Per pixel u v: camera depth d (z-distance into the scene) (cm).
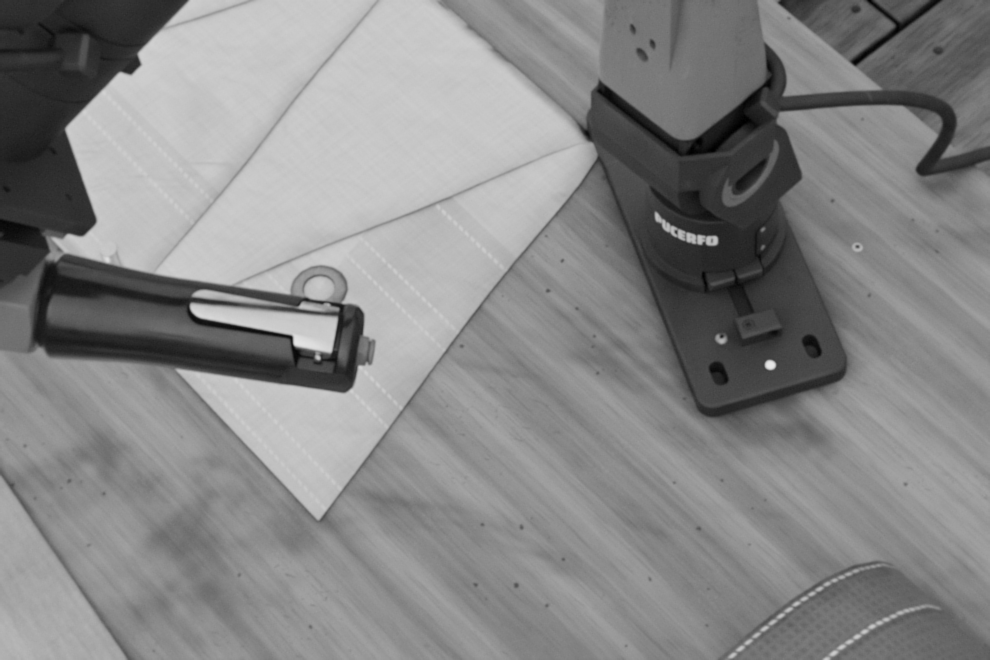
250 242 134.3
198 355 93.1
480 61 139.6
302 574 124.4
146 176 136.7
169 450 128.4
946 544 123.1
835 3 239.7
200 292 92.7
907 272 131.2
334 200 135.3
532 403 128.6
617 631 121.8
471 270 132.7
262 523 126.0
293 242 134.1
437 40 140.5
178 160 137.1
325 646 122.3
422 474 126.8
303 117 138.3
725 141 120.2
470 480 126.5
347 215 134.8
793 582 122.6
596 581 123.2
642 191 133.5
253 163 136.9
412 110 138.1
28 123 85.7
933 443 126.0
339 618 123.1
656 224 128.4
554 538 124.6
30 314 92.6
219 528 126.0
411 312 131.6
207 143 137.6
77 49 82.1
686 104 115.5
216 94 139.2
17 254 88.8
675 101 115.6
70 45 82.2
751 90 118.5
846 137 135.8
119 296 92.8
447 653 121.8
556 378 129.2
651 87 116.4
